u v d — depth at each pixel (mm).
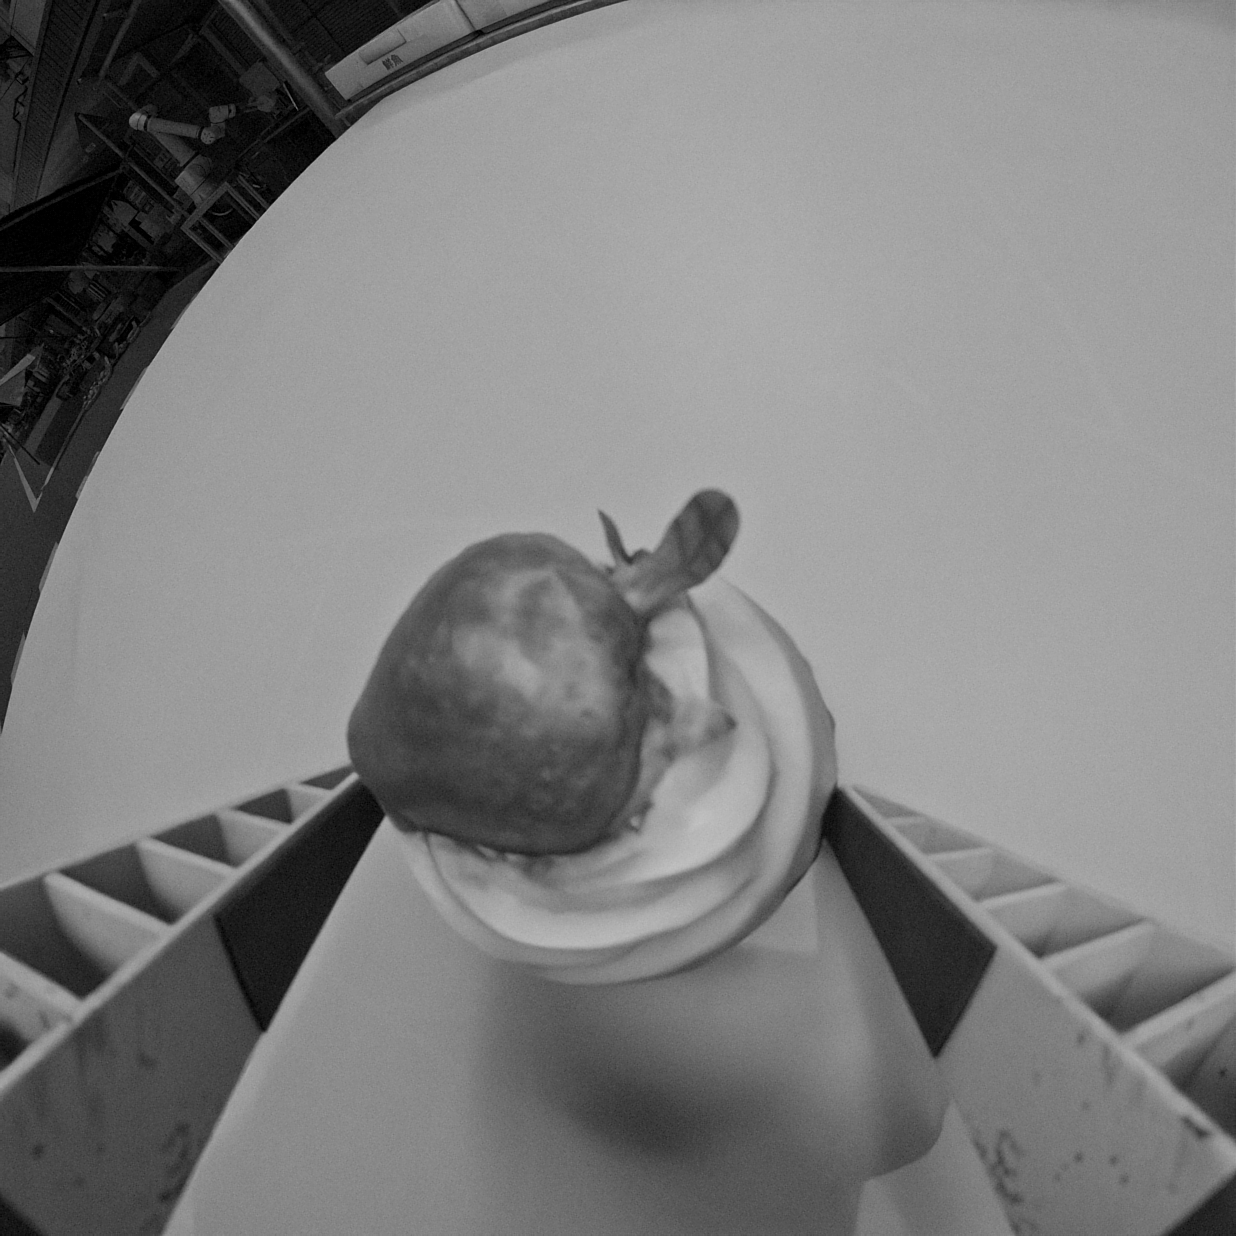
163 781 188
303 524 198
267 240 440
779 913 99
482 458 170
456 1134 99
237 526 222
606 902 66
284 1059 122
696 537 69
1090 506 100
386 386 209
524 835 64
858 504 122
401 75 727
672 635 78
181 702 198
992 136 148
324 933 133
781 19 256
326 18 4151
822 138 178
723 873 66
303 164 3050
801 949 94
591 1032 101
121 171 3762
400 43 645
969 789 93
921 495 117
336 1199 97
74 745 248
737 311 155
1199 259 100
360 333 239
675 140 211
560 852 69
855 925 92
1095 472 101
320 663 168
